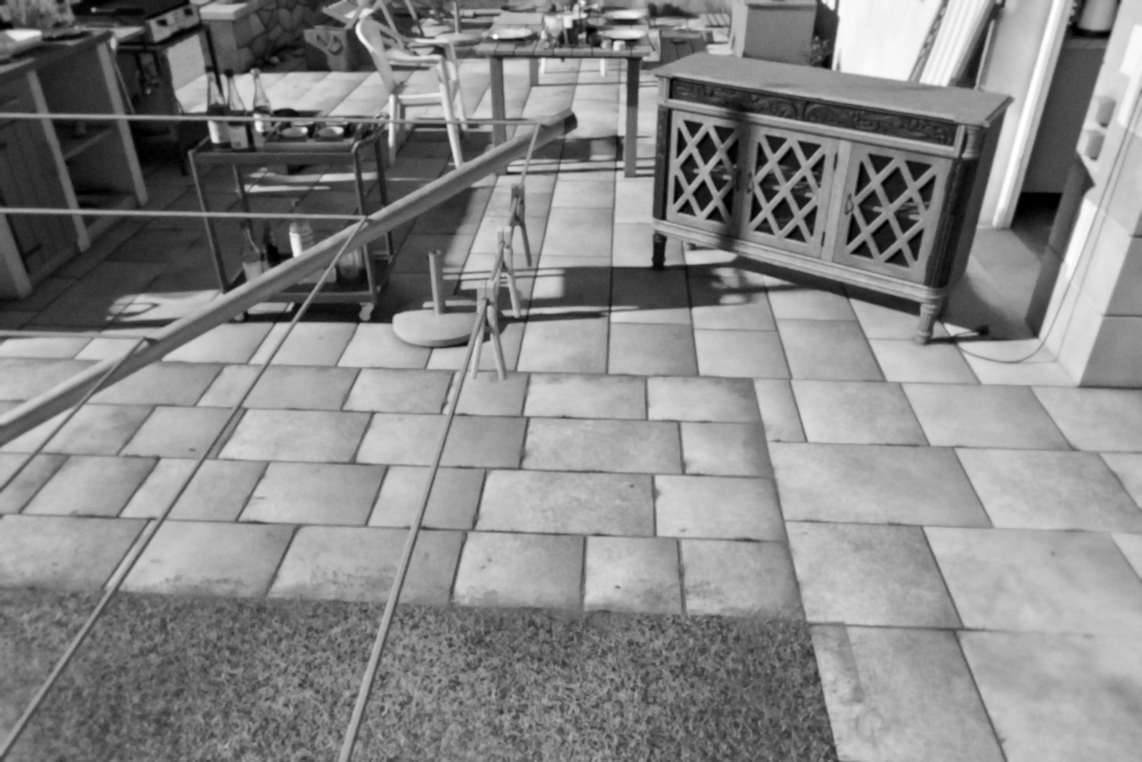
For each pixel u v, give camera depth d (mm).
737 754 1978
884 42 5821
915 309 3796
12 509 2689
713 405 3169
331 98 6741
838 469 2853
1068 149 4460
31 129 3876
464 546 2556
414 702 2096
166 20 4973
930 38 4567
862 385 3281
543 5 5915
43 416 706
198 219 4670
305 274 816
